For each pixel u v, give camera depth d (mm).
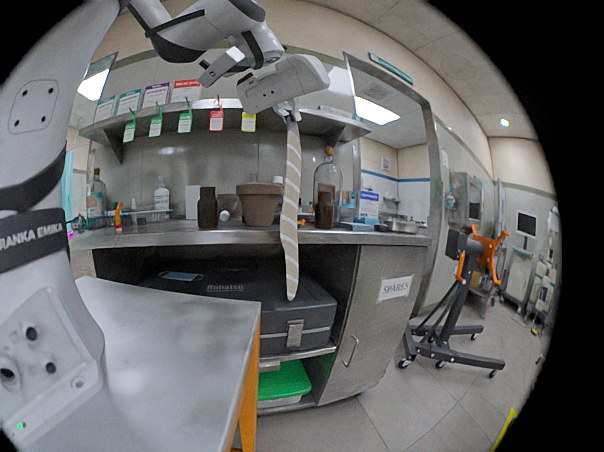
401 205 4026
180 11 415
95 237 342
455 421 285
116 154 682
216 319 214
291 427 614
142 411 86
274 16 536
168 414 90
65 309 89
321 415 660
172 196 844
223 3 77
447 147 934
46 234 80
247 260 902
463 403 349
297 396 630
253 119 561
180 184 834
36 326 59
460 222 995
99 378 95
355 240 426
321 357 651
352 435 512
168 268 762
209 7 81
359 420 583
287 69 209
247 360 160
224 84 709
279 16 537
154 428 76
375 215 755
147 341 162
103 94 582
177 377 125
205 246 912
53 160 75
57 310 80
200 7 80
